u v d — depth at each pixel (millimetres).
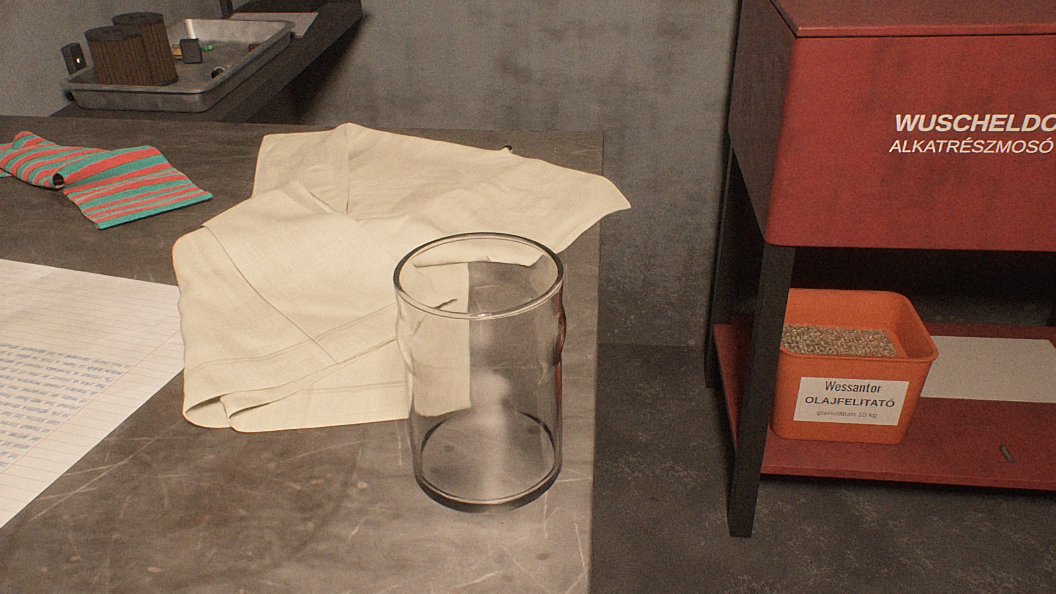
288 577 410
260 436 498
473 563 414
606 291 2103
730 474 1762
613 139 1904
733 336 1879
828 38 1139
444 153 873
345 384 535
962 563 1567
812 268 2029
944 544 1605
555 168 839
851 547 1597
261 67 1249
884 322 1671
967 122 1181
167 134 931
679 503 1692
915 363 1464
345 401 520
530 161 840
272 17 1499
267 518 442
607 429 1886
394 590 402
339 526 436
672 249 2031
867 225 1267
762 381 1434
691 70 1815
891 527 1639
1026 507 1686
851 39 1137
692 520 1653
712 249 2023
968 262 1992
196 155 879
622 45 1800
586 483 461
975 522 1652
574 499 450
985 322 2068
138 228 734
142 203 767
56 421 512
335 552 422
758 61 1406
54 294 639
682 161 1918
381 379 539
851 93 1172
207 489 461
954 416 1639
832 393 1512
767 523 1646
